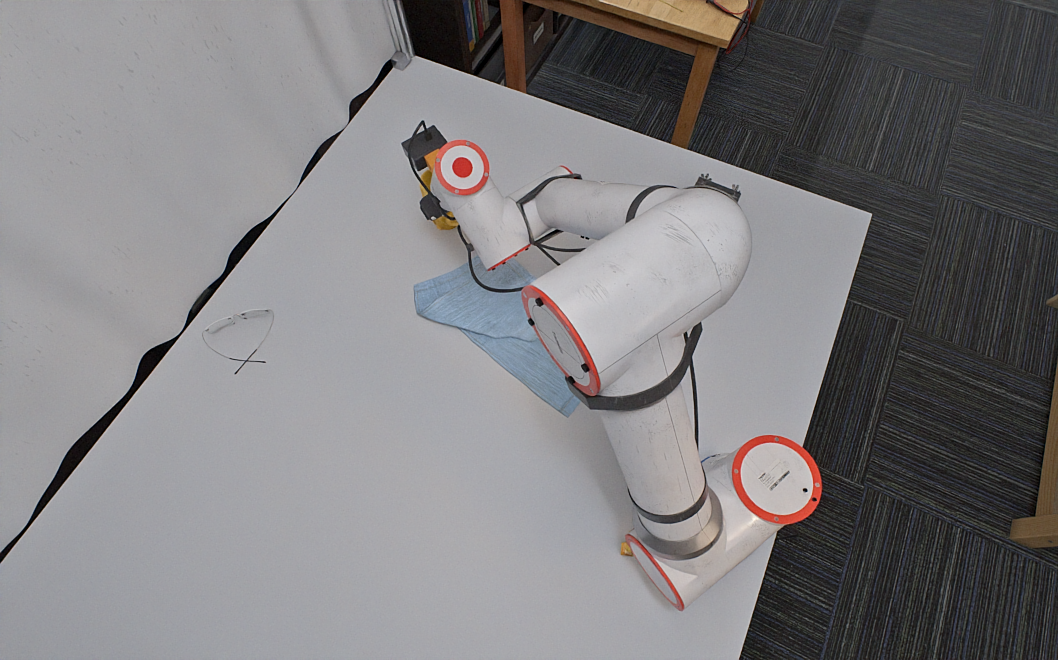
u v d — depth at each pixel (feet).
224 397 3.386
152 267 3.260
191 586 2.971
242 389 3.404
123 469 3.225
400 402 3.351
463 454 3.220
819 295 3.577
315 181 4.020
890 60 8.034
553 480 3.151
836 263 3.667
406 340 3.511
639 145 4.090
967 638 5.146
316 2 3.618
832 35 8.257
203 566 3.009
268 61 3.418
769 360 3.409
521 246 2.775
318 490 3.156
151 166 3.024
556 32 8.160
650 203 1.973
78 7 2.391
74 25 2.410
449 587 2.943
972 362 6.202
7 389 2.779
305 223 3.878
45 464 3.151
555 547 3.011
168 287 3.415
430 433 3.272
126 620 2.912
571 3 5.439
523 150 4.094
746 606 2.879
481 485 3.148
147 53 2.705
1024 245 6.779
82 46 2.474
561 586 2.934
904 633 5.172
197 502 3.143
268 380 3.424
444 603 2.913
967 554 5.427
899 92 7.790
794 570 5.402
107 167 2.772
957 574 5.359
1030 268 6.653
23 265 2.618
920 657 5.093
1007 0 8.475
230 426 3.314
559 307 1.503
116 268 3.023
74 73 2.505
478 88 4.346
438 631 2.863
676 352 1.682
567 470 3.172
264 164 3.650
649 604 2.892
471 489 3.141
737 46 8.207
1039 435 5.868
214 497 3.152
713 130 7.588
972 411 5.984
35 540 3.080
